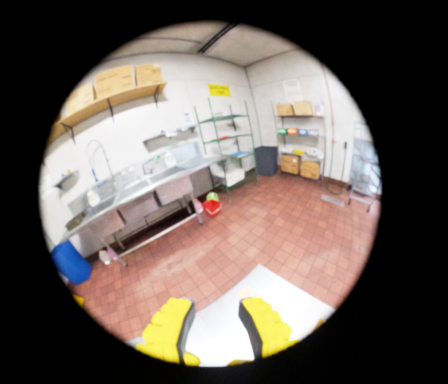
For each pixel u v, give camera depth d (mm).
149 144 1606
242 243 1387
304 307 132
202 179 2344
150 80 1011
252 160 3071
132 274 1151
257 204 1992
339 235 865
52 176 671
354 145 979
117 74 674
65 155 779
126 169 1482
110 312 578
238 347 101
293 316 127
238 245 1376
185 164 1765
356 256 506
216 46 1050
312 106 1438
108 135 1173
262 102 2384
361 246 534
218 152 2383
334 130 1289
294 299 164
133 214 1201
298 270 825
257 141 3011
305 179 2278
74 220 755
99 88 626
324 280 577
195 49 1147
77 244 1088
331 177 1766
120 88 803
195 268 1204
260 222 1614
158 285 1024
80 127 827
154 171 1756
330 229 1016
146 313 688
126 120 1265
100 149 1159
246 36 774
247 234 1492
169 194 1414
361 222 752
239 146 2669
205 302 819
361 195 1097
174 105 1604
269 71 1645
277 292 202
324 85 920
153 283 1047
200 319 184
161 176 1733
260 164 2868
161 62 1115
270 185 2436
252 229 1544
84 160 1030
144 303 796
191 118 1852
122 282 1016
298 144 2220
